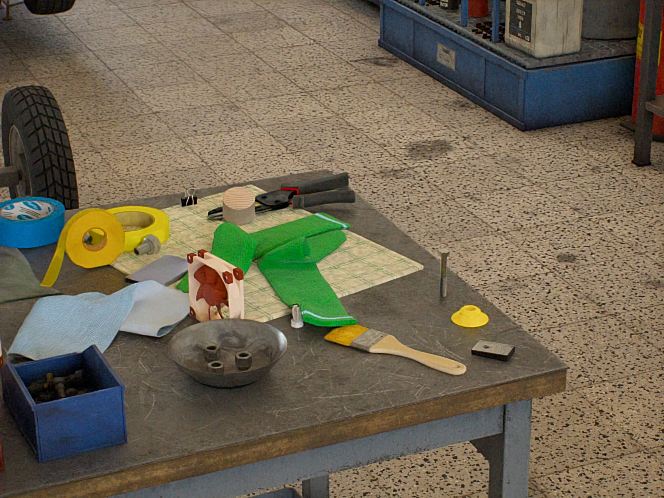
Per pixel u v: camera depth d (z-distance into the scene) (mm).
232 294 1949
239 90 5714
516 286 4085
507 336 1977
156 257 2212
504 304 3983
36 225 2246
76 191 4050
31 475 1676
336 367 1902
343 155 5046
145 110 5503
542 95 5220
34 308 2024
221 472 1790
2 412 1806
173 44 6303
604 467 3241
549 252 4293
